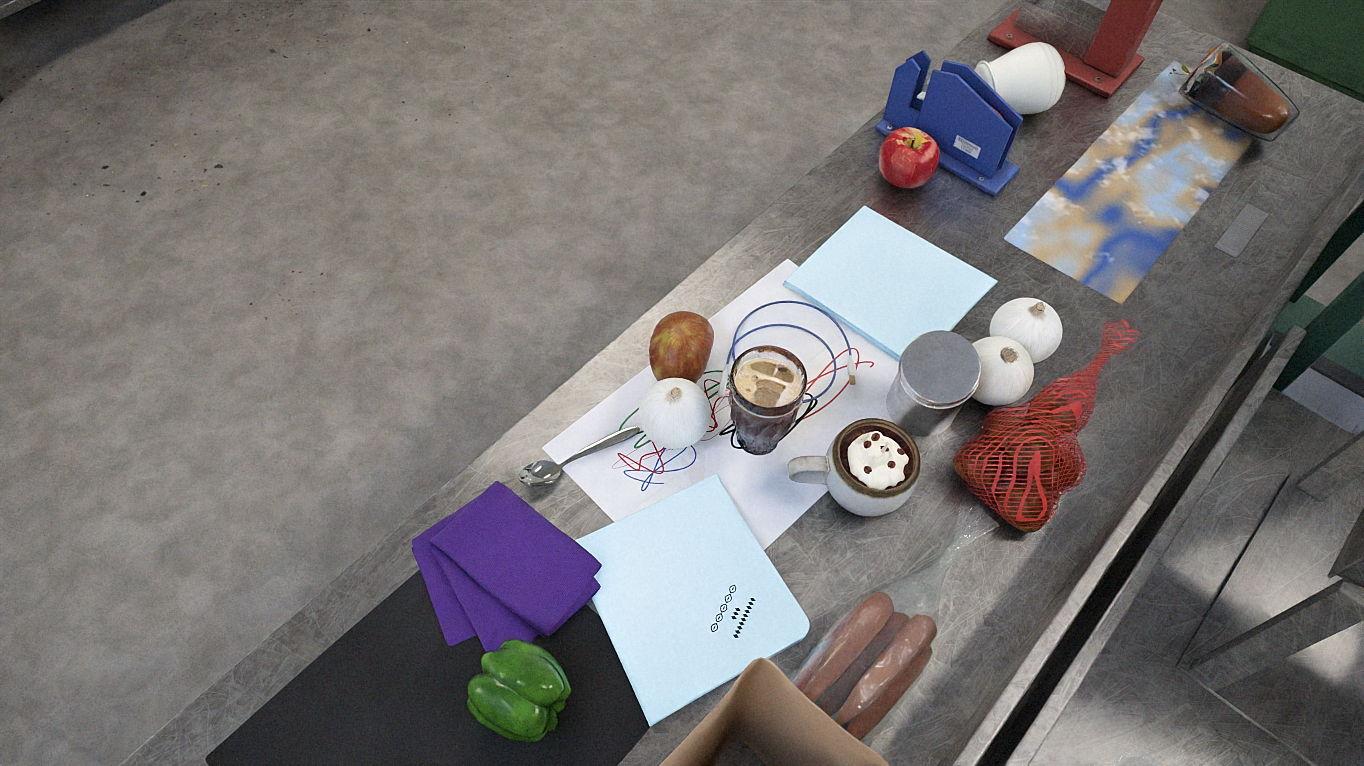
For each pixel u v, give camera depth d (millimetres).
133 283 2195
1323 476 986
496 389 2037
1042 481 997
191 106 2543
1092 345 1134
